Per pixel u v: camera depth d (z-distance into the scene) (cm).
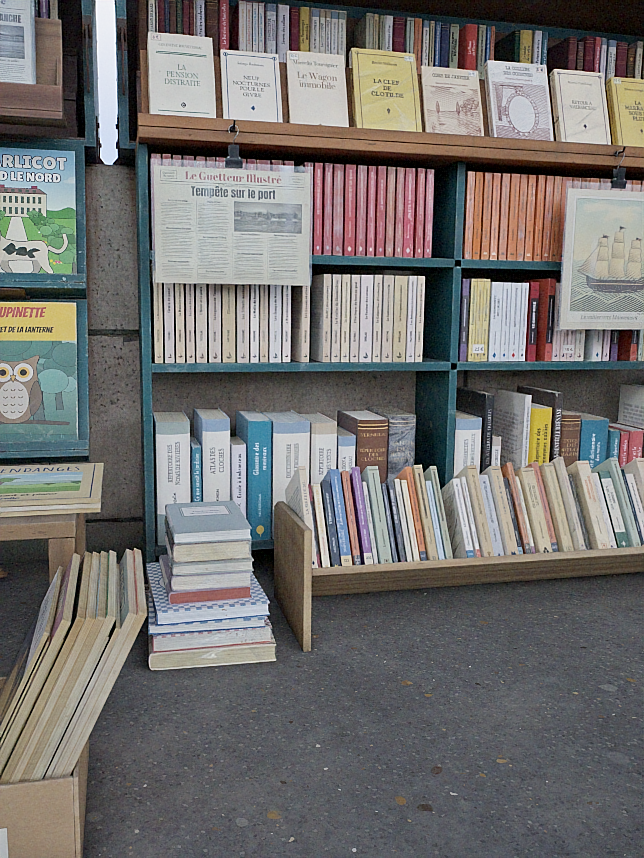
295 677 127.5
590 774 102.0
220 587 132.4
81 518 135.0
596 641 142.7
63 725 81.7
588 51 235.1
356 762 104.0
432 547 148.3
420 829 90.8
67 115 192.3
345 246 161.1
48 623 82.5
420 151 156.3
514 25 246.3
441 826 91.4
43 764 81.8
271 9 212.5
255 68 156.8
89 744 107.4
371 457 169.5
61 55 150.5
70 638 80.5
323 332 162.8
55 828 81.5
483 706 119.0
